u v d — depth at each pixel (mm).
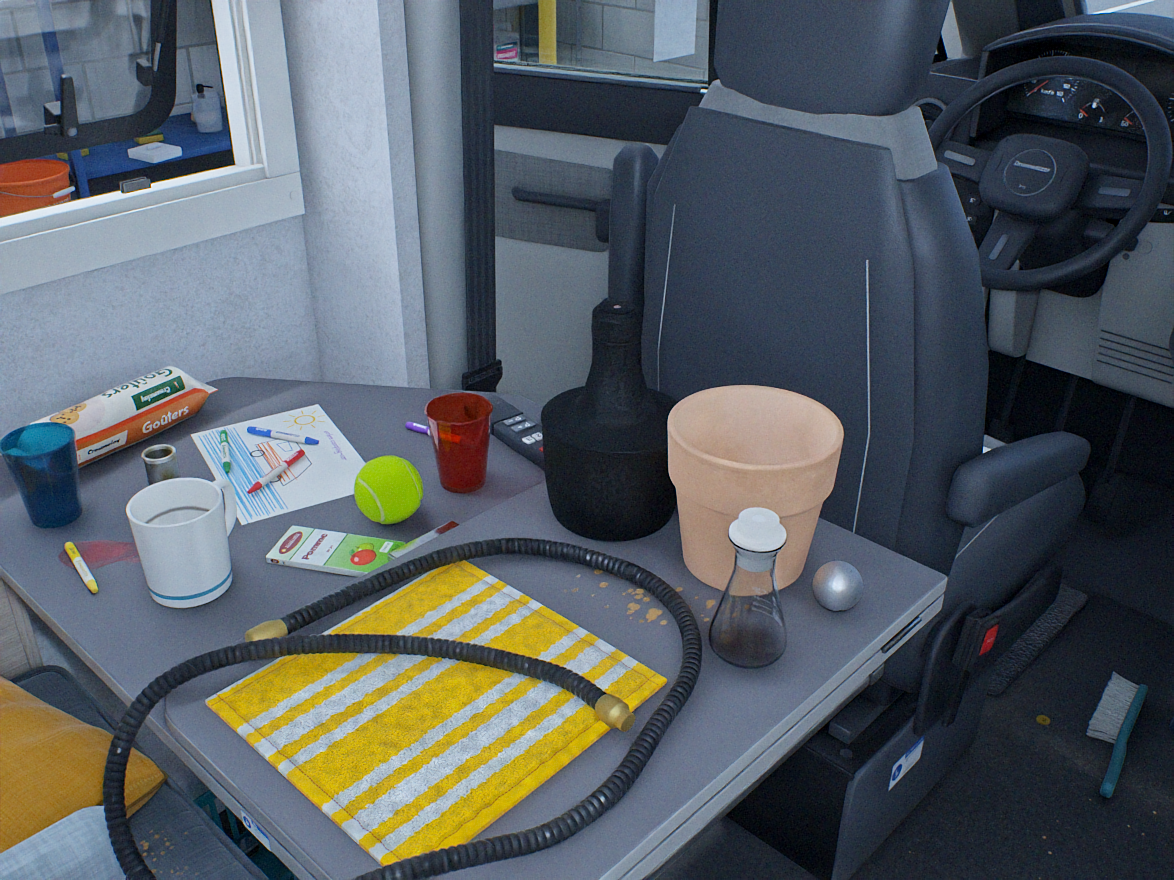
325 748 824
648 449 1008
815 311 1251
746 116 1245
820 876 1628
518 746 828
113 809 841
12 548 1080
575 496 1040
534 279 2502
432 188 1328
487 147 1305
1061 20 1924
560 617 959
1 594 1222
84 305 1303
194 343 1425
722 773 814
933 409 1239
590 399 1034
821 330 1256
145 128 1517
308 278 1517
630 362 1017
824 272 1222
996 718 1925
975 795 1775
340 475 1201
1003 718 1926
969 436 1291
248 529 1112
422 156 1316
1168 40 1738
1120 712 1908
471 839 759
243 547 1085
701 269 1344
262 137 1360
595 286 2448
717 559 980
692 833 812
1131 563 2245
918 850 1681
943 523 1331
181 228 1321
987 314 2141
